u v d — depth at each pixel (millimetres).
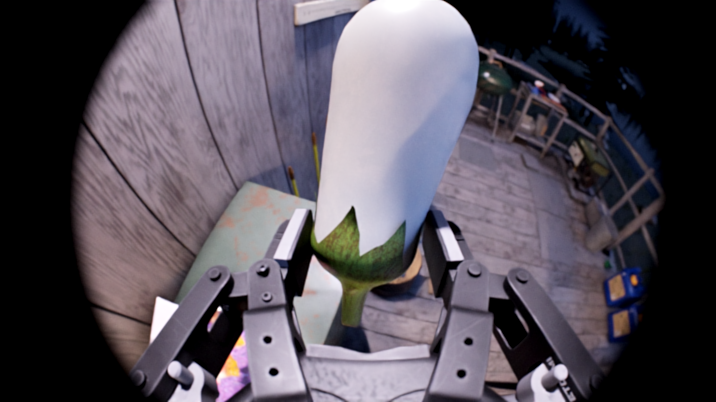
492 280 71
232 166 493
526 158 2160
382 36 74
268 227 482
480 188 1861
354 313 100
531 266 1411
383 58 76
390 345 1101
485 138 2350
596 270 1340
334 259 90
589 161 1648
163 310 262
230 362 289
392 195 87
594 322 1029
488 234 1580
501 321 69
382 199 87
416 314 1220
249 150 542
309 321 370
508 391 848
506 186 1907
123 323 190
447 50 74
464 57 78
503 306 65
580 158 1847
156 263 290
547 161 2265
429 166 89
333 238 90
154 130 240
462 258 77
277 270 71
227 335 62
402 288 1201
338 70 90
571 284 1285
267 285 64
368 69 79
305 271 96
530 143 2452
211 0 218
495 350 1047
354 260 87
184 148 325
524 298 57
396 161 84
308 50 623
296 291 86
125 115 173
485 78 1806
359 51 79
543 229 1621
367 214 87
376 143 83
